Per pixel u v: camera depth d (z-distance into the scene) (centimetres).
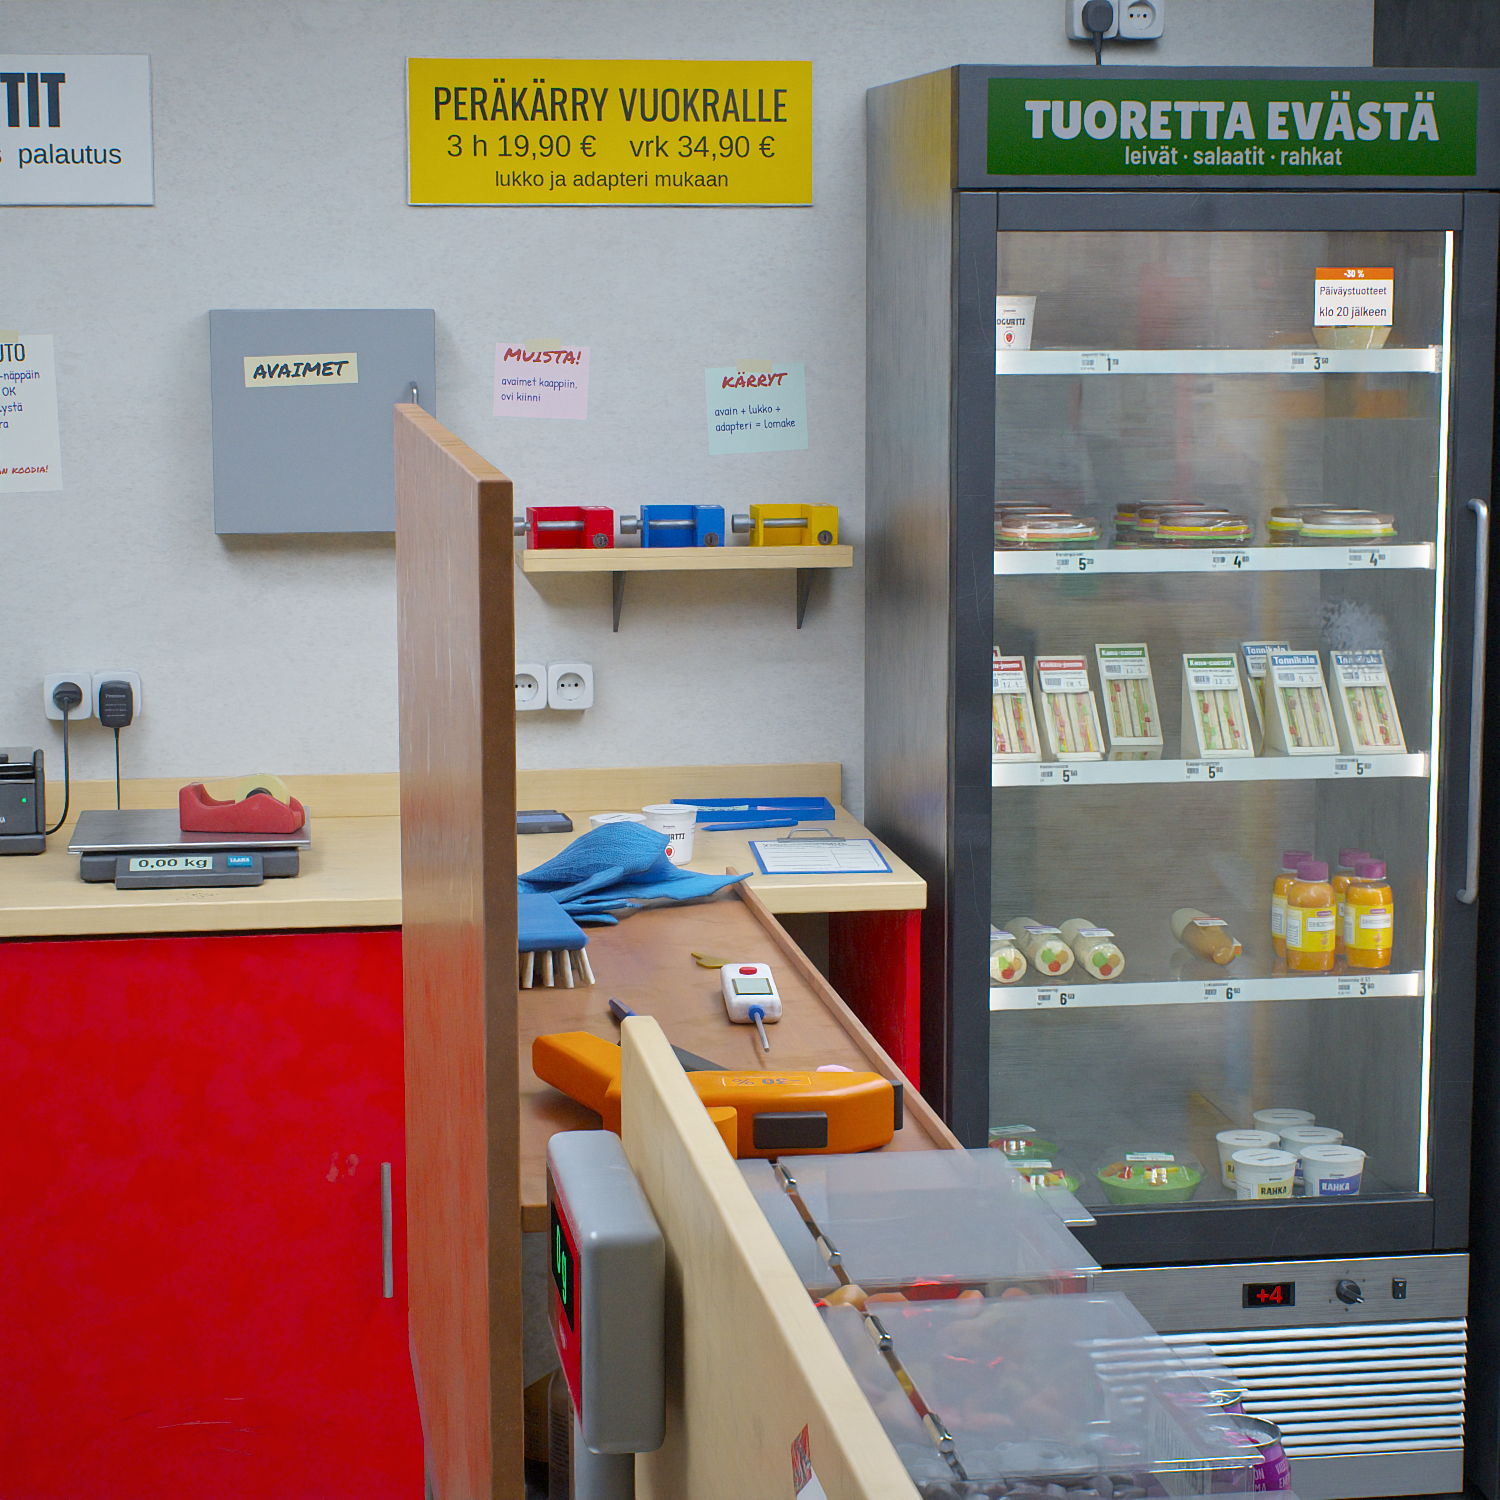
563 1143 158.8
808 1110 183.1
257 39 456.0
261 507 457.4
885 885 421.8
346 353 456.1
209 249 459.0
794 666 479.3
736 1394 129.6
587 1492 153.8
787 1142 182.0
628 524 464.3
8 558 460.9
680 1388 146.8
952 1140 183.9
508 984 173.4
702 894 255.8
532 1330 183.2
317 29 457.0
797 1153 183.4
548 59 461.3
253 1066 414.2
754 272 470.5
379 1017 415.7
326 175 459.9
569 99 462.5
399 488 250.9
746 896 255.8
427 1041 229.4
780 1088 183.9
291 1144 416.3
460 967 191.9
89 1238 414.2
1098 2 465.2
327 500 458.6
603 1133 160.4
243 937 411.8
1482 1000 444.7
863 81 469.0
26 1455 416.9
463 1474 200.1
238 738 469.0
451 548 191.3
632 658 475.7
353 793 470.9
